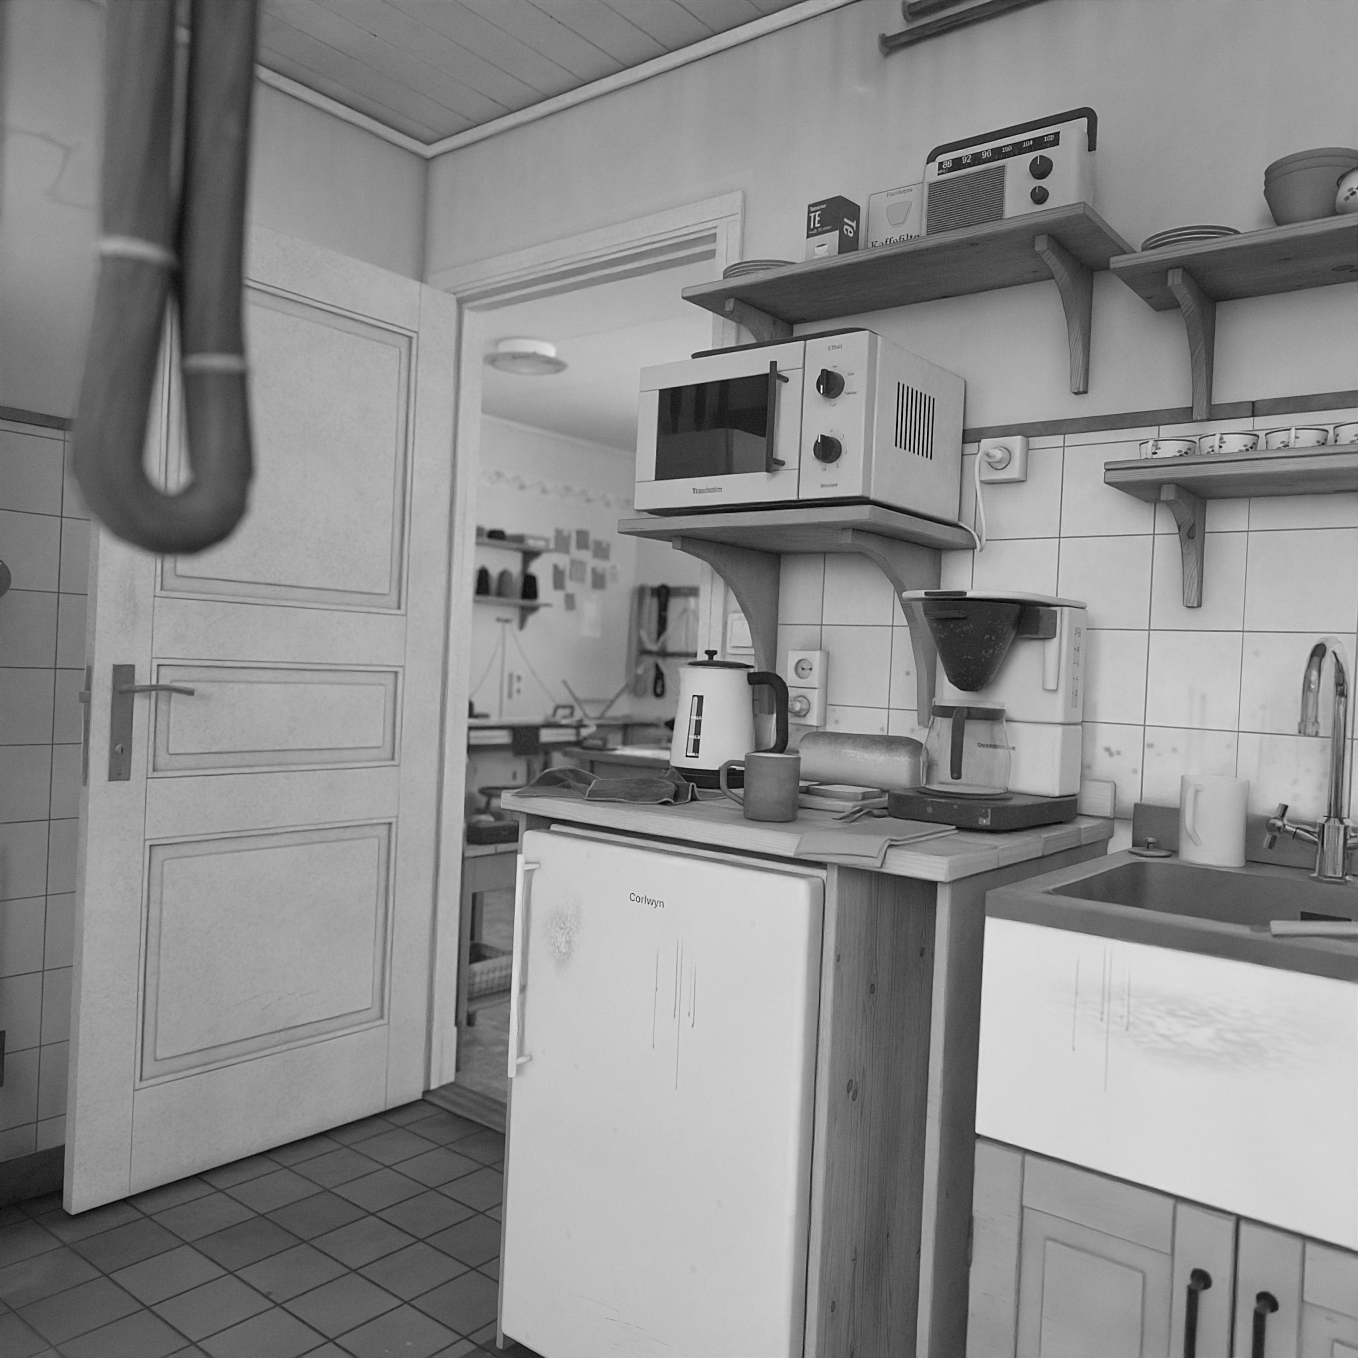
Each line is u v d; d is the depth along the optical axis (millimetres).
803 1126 1503
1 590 2029
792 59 2246
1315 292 1669
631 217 2499
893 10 2110
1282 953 1165
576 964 1735
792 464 1789
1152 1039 1245
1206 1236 1204
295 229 2648
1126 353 1835
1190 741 1763
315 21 2365
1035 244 1728
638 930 1661
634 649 7127
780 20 2242
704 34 2348
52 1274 2010
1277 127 1705
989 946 1362
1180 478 1591
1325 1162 1141
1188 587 1745
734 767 2010
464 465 2923
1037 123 1797
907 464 1820
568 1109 1739
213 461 631
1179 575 1778
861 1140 1557
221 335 629
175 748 2321
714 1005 1573
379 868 2734
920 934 1670
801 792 1835
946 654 1654
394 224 2861
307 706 2554
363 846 2686
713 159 2362
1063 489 1894
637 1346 1645
